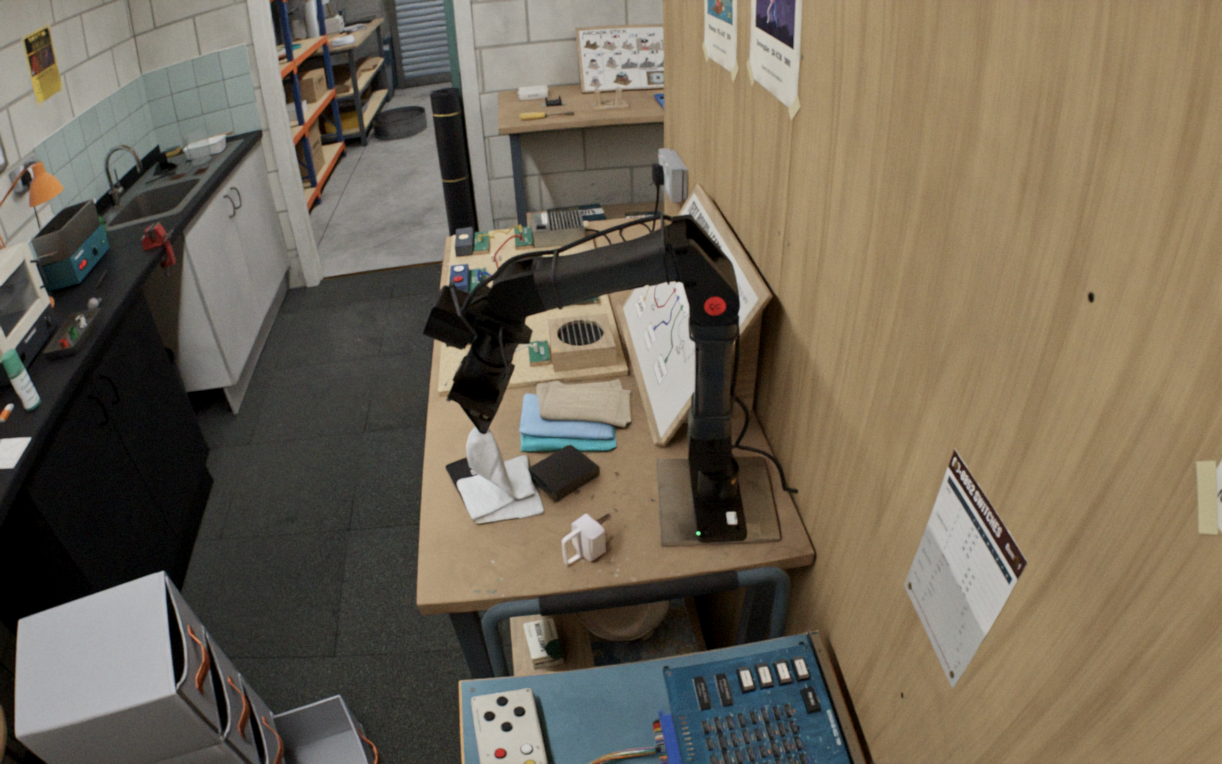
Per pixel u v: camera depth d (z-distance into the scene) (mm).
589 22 2993
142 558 1785
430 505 1162
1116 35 328
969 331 595
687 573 1040
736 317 900
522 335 962
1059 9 376
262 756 1443
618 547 1084
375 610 2045
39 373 1516
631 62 3020
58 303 1827
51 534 1365
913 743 738
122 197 2545
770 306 1173
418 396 2844
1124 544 398
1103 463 422
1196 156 290
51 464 1389
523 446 1249
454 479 1188
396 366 3009
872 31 663
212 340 2560
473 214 3586
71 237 1838
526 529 1118
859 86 725
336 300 3478
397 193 4535
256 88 2915
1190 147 293
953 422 641
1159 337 353
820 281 943
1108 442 416
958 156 563
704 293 865
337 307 3423
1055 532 484
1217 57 247
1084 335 433
